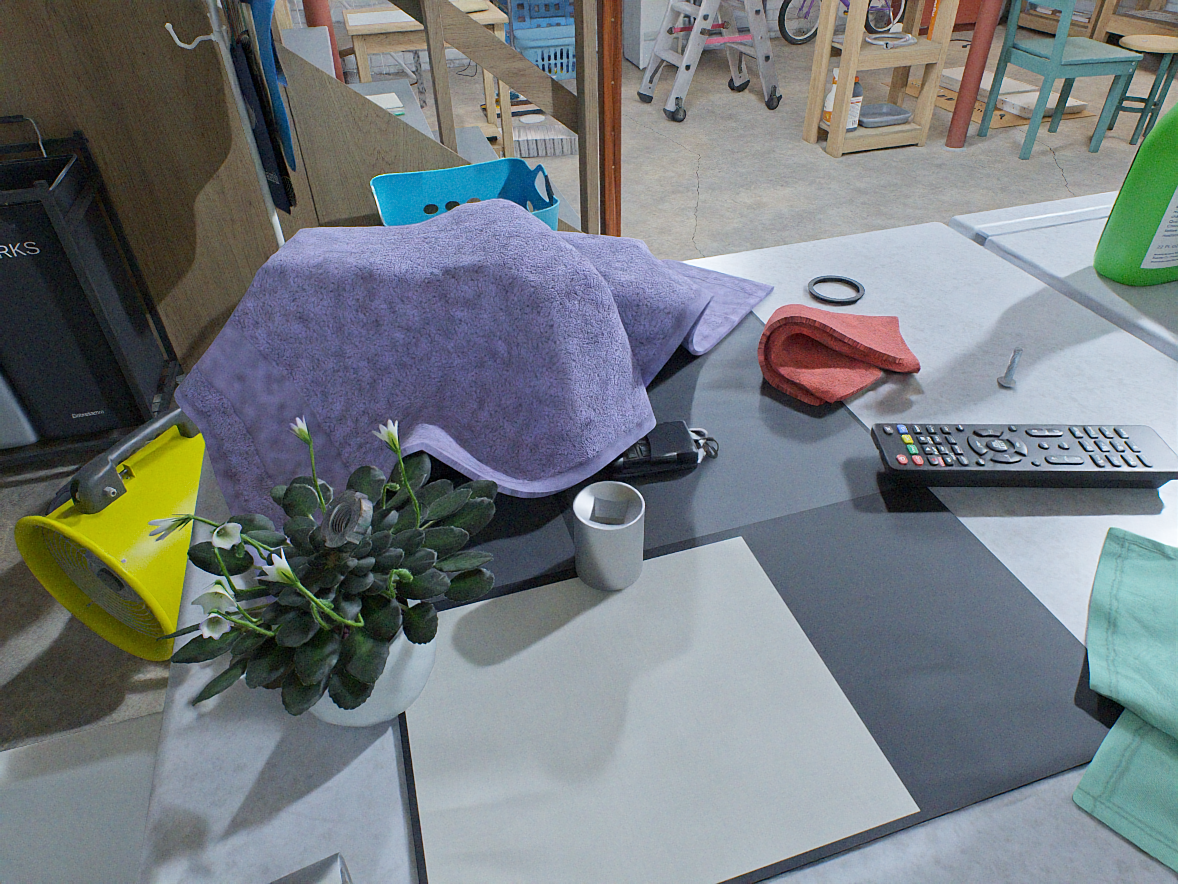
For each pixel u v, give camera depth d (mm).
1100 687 340
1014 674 354
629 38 5448
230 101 1946
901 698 346
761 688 351
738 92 4837
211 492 470
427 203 2119
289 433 494
